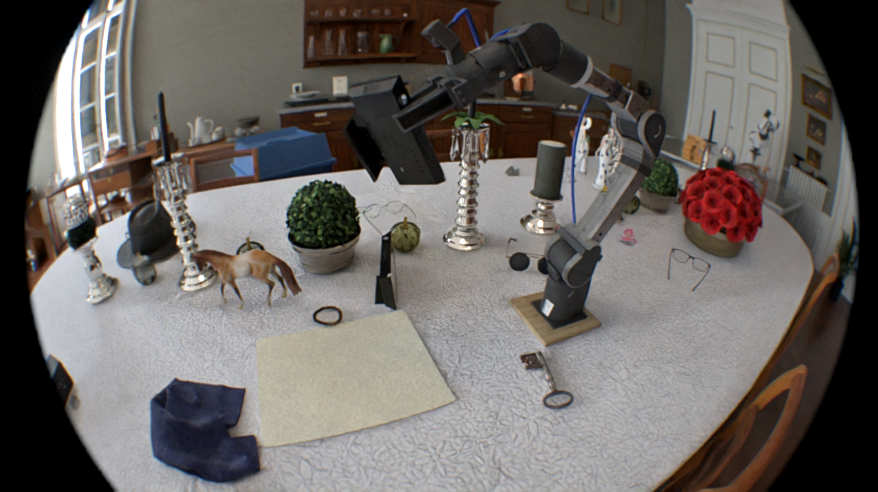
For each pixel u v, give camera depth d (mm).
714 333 583
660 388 478
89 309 525
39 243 1592
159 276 715
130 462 249
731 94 3016
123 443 273
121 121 1992
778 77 2165
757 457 187
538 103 2934
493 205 1206
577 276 579
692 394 449
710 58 3149
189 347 523
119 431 290
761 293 693
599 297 733
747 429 314
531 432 434
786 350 1232
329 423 433
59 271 616
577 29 3308
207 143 2163
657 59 3882
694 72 3472
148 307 598
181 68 2144
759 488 531
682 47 3537
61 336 390
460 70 409
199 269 574
